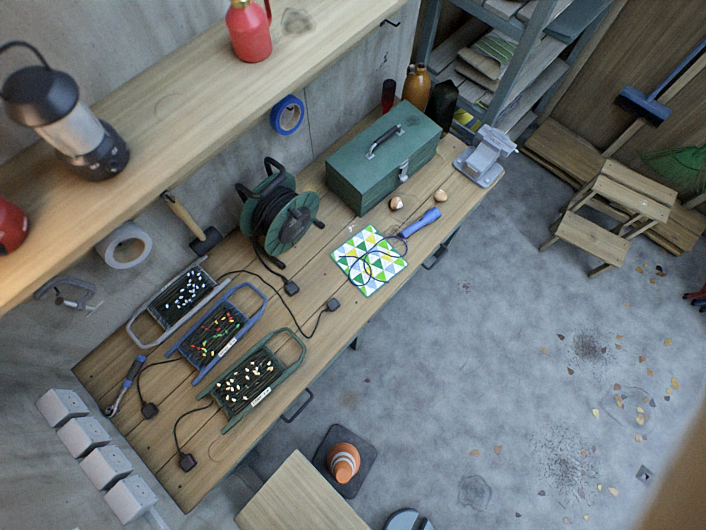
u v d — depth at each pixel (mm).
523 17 1208
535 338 2116
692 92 1926
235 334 1240
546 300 2194
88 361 1207
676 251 2241
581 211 2402
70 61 641
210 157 1016
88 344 1187
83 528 748
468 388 2020
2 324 892
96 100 716
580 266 2270
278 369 1186
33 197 640
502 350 2091
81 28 622
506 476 1874
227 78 736
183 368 1201
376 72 1408
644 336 2123
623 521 1809
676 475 101
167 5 699
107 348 1222
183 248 1229
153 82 731
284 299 1283
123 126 694
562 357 2080
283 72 742
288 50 763
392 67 1473
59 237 614
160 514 978
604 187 1906
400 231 1375
